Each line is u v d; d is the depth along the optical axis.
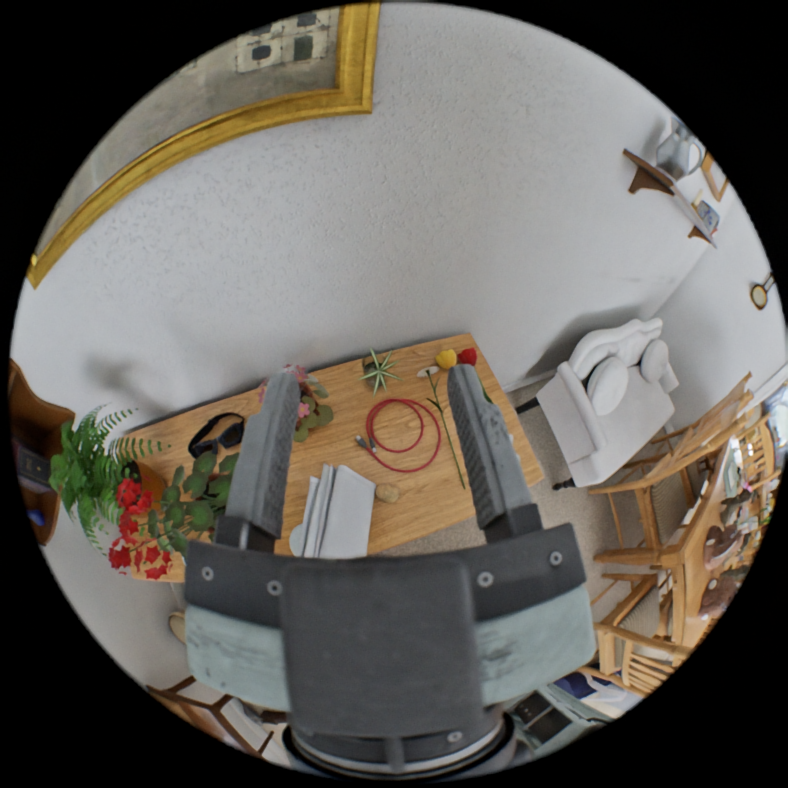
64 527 0.250
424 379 0.695
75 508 0.363
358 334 0.654
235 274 0.373
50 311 0.134
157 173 0.132
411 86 0.179
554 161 0.320
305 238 0.374
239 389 0.656
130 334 0.333
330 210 0.345
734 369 0.720
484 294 0.672
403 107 0.212
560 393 1.091
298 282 0.450
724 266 0.573
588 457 0.965
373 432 0.617
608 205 0.432
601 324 1.179
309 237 0.376
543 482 1.312
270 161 0.232
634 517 1.195
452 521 0.540
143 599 0.511
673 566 0.502
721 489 0.532
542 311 0.852
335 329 0.607
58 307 0.150
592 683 0.470
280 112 0.153
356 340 0.672
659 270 0.814
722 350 0.818
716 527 0.404
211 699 0.354
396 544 0.512
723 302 0.700
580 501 1.261
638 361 1.218
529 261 0.594
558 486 1.238
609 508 1.235
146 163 0.110
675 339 1.278
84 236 0.121
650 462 1.110
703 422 0.837
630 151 0.238
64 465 0.184
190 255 0.295
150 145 0.094
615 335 0.905
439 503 0.557
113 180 0.088
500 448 0.091
